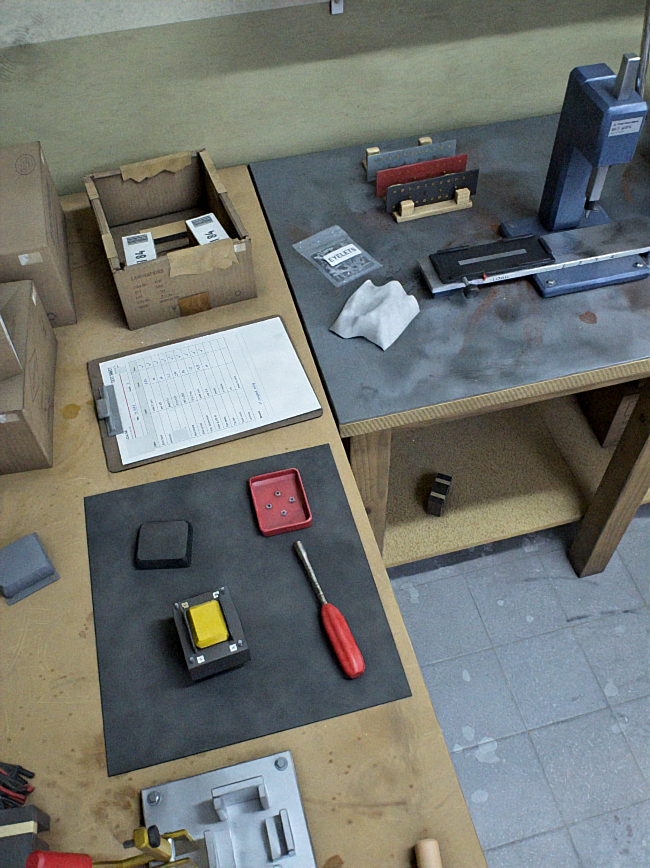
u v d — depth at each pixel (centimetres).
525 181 150.7
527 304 129.5
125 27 130.7
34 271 118.9
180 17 131.7
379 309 122.6
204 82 141.5
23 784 83.8
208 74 140.6
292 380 119.5
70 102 138.0
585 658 180.6
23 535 104.1
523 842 157.1
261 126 151.1
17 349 107.2
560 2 146.9
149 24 131.3
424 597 190.9
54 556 102.0
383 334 123.0
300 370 120.8
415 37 145.1
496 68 154.3
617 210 144.6
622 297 130.1
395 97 153.6
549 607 188.6
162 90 140.6
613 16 151.8
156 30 132.3
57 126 140.7
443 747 86.3
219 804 77.1
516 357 122.2
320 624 95.3
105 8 127.5
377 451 127.8
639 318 127.0
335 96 150.2
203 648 87.9
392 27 142.5
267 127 151.6
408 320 126.3
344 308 124.9
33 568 98.5
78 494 107.9
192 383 119.7
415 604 189.8
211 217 129.9
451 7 142.4
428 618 187.5
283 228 143.1
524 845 156.8
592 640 183.2
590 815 159.9
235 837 79.8
